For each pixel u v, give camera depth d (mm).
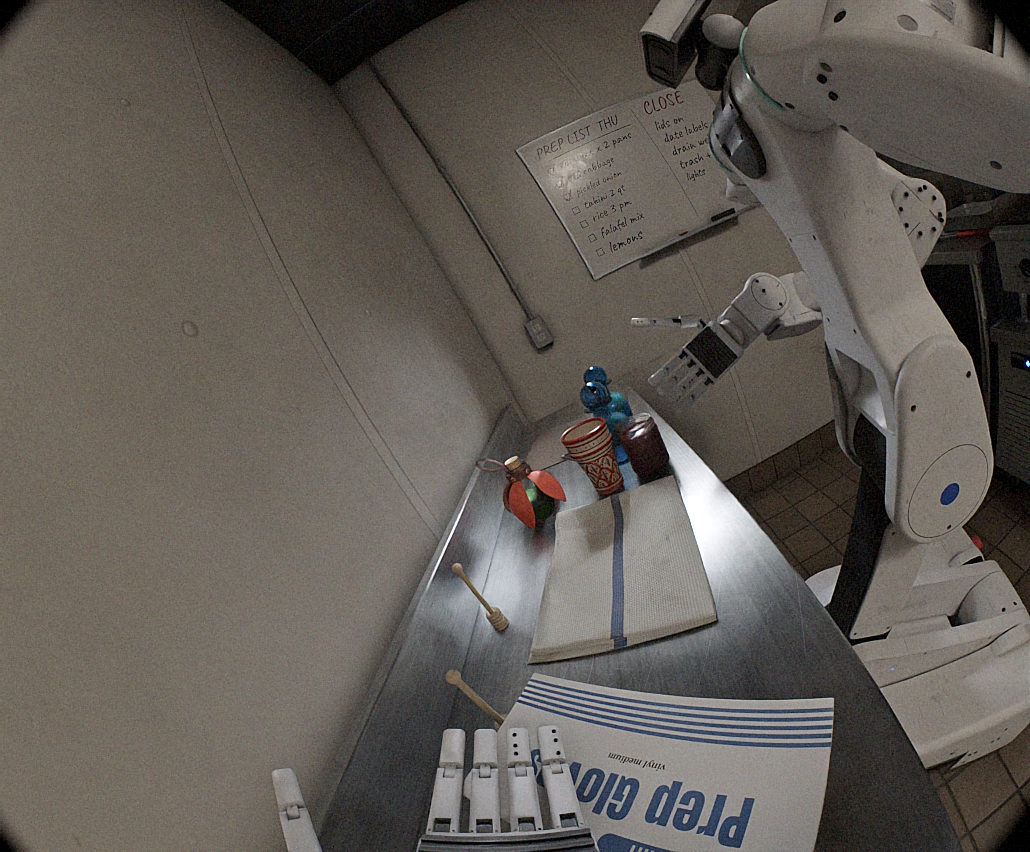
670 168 1134
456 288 1422
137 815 61
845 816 71
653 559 386
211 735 140
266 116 524
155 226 240
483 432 955
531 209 1281
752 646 225
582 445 548
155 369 221
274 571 266
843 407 403
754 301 472
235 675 184
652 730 164
